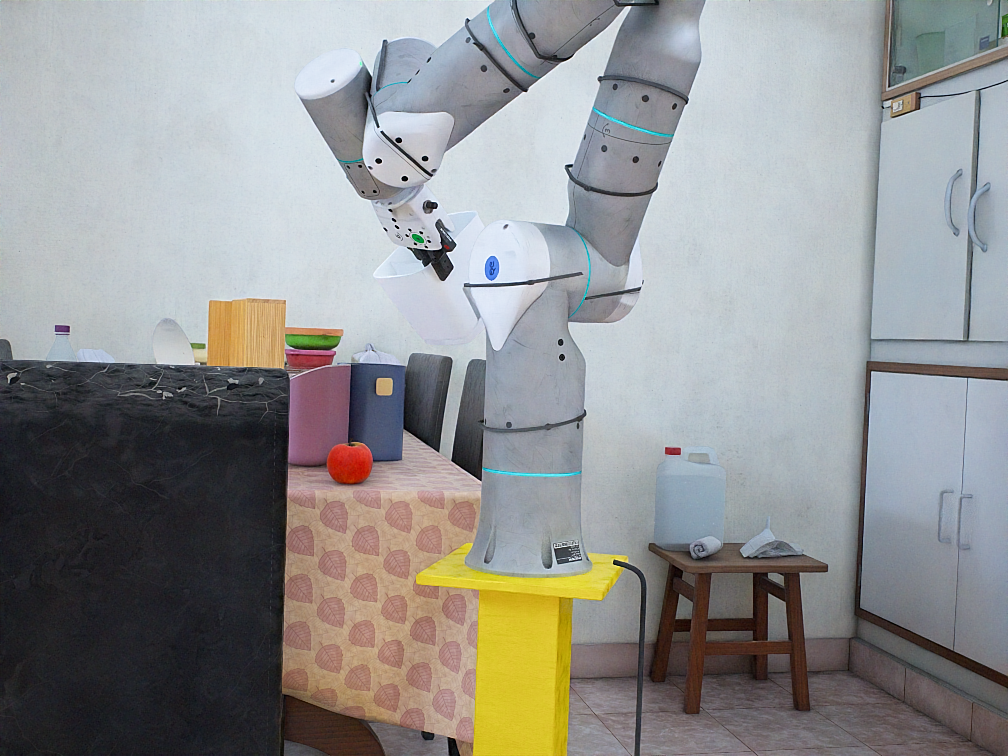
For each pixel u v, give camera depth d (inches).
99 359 112.09
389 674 66.11
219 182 119.60
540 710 54.45
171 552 59.79
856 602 136.80
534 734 54.55
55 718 59.91
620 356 129.94
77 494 58.65
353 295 123.13
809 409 135.29
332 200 122.20
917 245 125.72
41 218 116.00
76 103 116.23
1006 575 109.98
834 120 134.33
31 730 59.75
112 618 59.80
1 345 109.82
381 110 55.38
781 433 134.65
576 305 55.12
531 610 54.41
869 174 135.61
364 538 64.74
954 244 118.66
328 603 64.49
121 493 58.92
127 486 58.90
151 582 59.85
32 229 115.86
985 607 112.97
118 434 58.41
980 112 115.91
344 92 58.36
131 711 60.50
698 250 131.39
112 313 117.89
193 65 118.52
